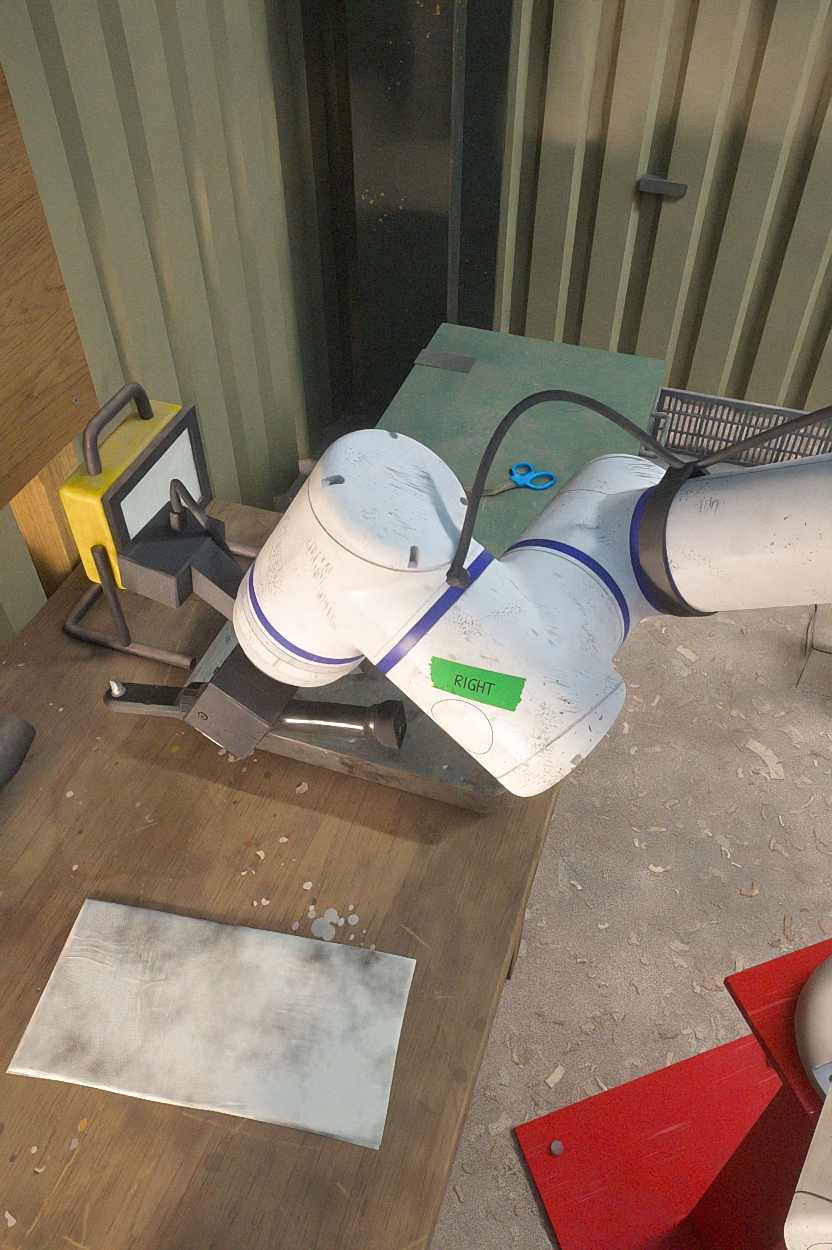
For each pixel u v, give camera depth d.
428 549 0.552
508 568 0.607
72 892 0.876
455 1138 0.738
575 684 0.568
